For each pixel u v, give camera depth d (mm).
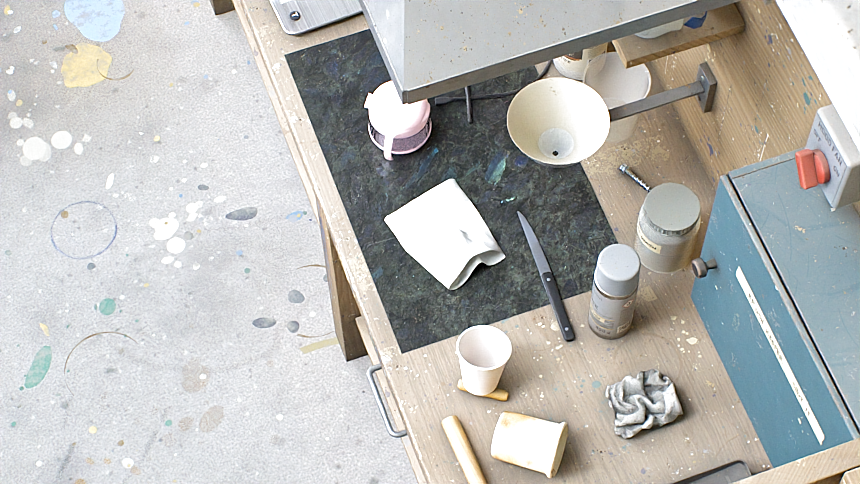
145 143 3987
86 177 3949
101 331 3777
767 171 2374
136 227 3890
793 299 2289
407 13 2066
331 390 3711
